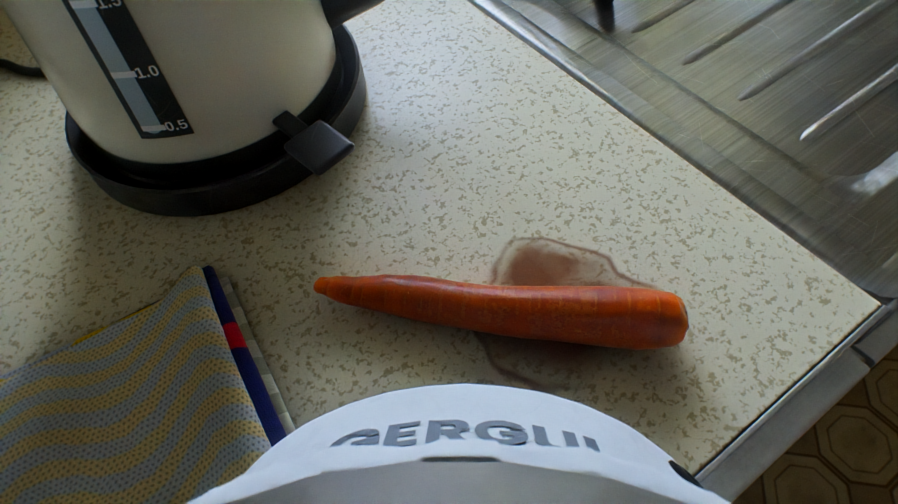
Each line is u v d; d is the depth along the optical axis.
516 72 0.387
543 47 0.400
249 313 0.299
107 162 0.348
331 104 0.361
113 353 0.283
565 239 0.311
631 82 0.377
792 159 0.337
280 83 0.312
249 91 0.301
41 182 0.362
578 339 0.262
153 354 0.277
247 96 0.302
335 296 0.286
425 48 0.408
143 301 0.308
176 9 0.260
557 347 0.276
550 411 0.080
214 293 0.292
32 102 0.406
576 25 0.413
